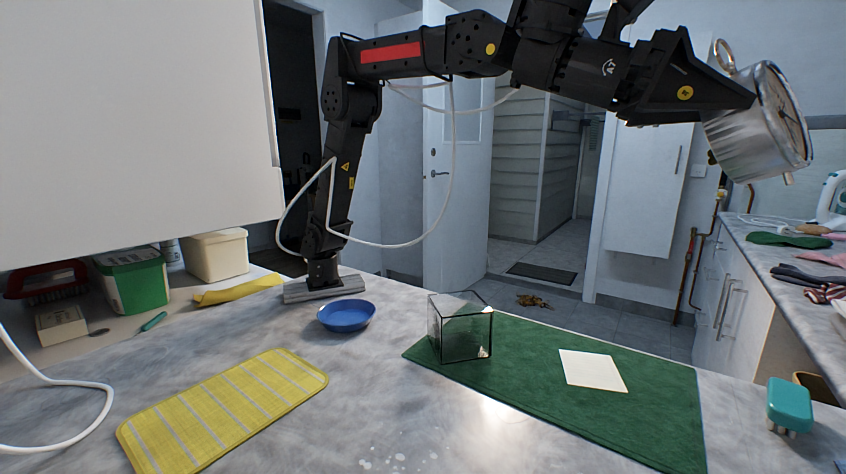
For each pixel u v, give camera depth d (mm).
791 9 1786
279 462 342
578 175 5516
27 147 466
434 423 390
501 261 3644
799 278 786
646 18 2129
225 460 344
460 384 453
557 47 335
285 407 410
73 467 337
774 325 804
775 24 1829
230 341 552
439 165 2330
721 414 403
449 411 408
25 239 477
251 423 386
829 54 1746
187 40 596
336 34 2350
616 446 358
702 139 2100
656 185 2135
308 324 604
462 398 428
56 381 449
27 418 397
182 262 1071
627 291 2523
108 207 544
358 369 484
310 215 661
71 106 494
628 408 410
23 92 456
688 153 2012
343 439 369
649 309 2457
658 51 263
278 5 3103
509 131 4111
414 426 386
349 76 526
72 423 390
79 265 846
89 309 766
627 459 345
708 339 1458
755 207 1694
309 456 349
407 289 750
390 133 2719
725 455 350
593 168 5483
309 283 716
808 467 337
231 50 656
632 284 2494
